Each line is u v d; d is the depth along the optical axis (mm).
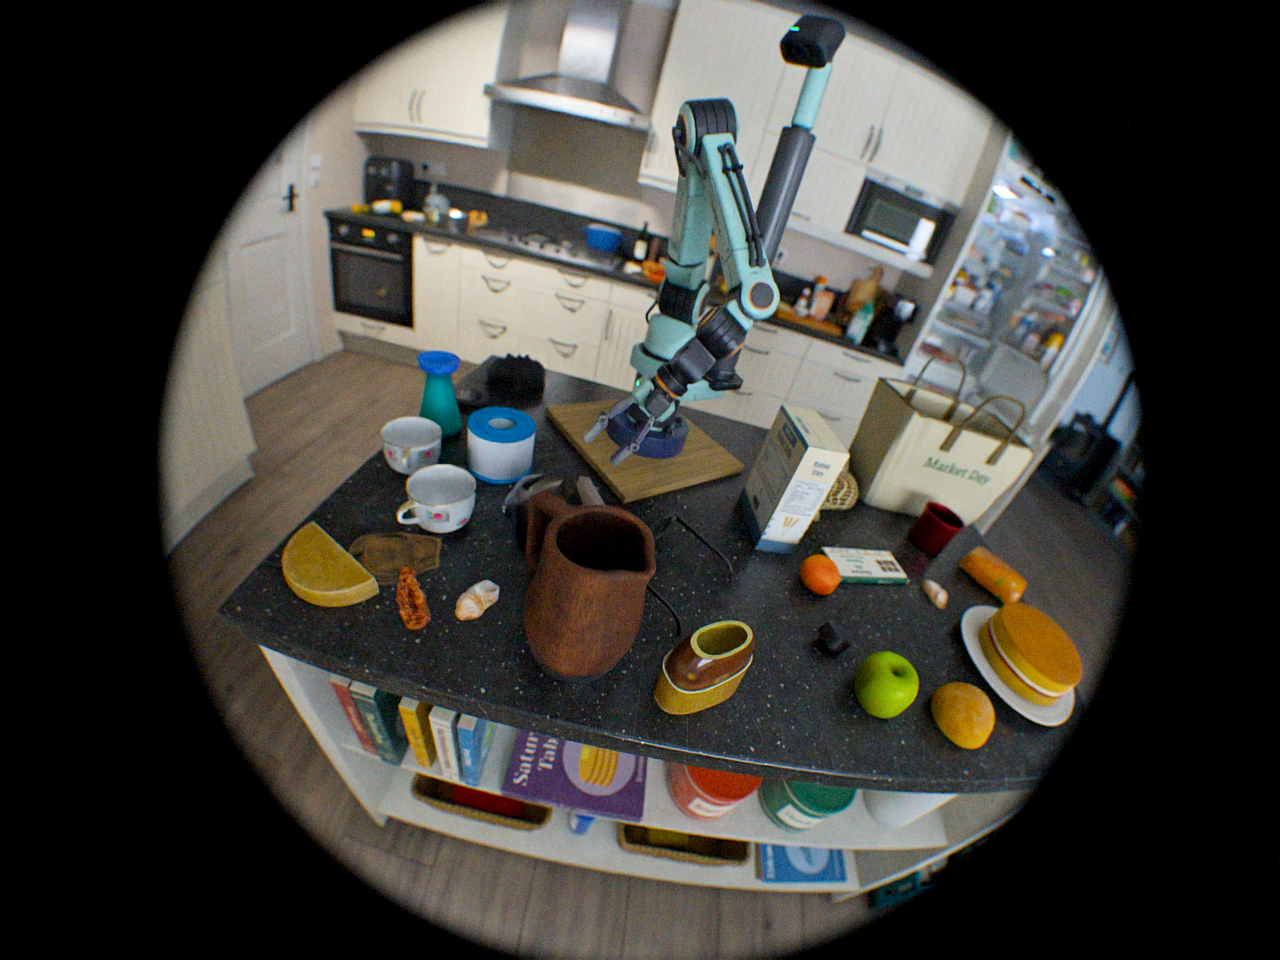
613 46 2019
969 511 946
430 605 498
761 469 761
